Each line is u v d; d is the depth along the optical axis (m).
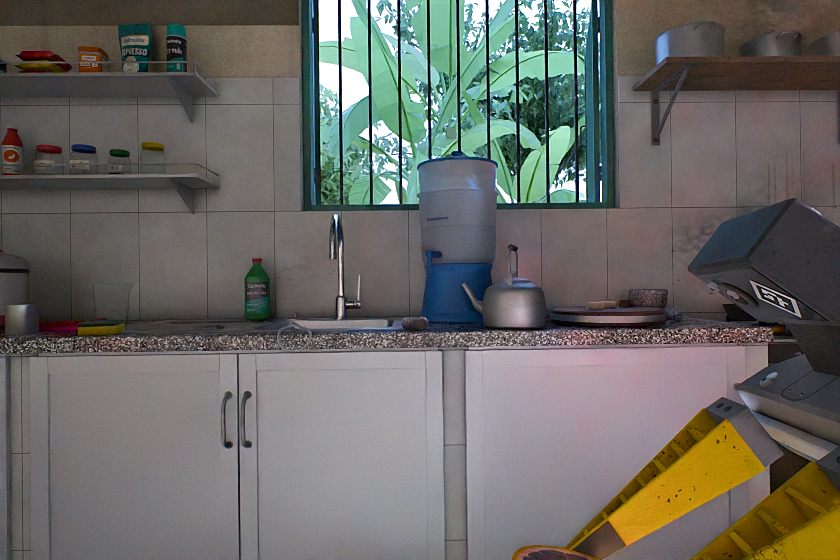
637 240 1.995
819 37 2.025
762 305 0.245
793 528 0.200
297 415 1.372
